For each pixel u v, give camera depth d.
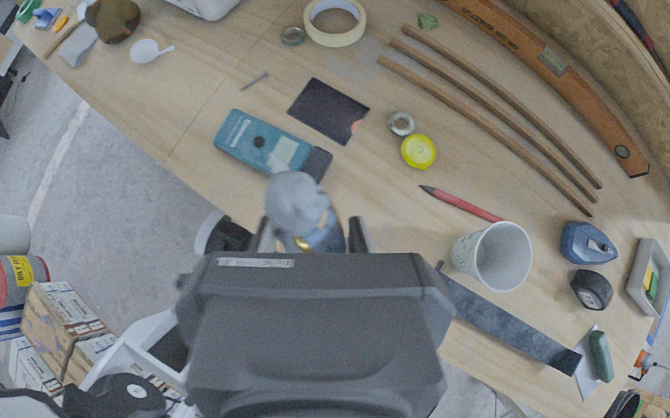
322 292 0.112
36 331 0.981
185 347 0.513
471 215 0.420
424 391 0.080
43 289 1.061
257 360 0.087
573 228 0.379
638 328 0.375
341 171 0.434
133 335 0.435
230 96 0.453
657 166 0.400
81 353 0.963
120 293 1.290
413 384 0.080
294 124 0.443
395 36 0.449
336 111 0.437
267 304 0.108
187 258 1.287
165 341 0.502
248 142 0.413
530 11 0.423
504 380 0.394
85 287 1.303
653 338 1.080
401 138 0.434
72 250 1.324
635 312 0.380
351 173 0.433
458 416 1.162
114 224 1.320
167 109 0.457
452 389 1.179
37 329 0.981
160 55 0.469
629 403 0.854
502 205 0.418
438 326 0.123
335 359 0.089
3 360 1.302
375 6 0.456
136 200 1.323
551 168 0.418
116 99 0.467
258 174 0.440
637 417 0.827
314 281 0.116
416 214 0.424
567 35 0.401
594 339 0.366
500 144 0.426
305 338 0.096
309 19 0.432
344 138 0.433
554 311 0.398
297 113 0.440
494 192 0.420
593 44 0.363
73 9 0.508
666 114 0.297
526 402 0.386
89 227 1.328
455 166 0.427
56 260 1.327
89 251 1.317
